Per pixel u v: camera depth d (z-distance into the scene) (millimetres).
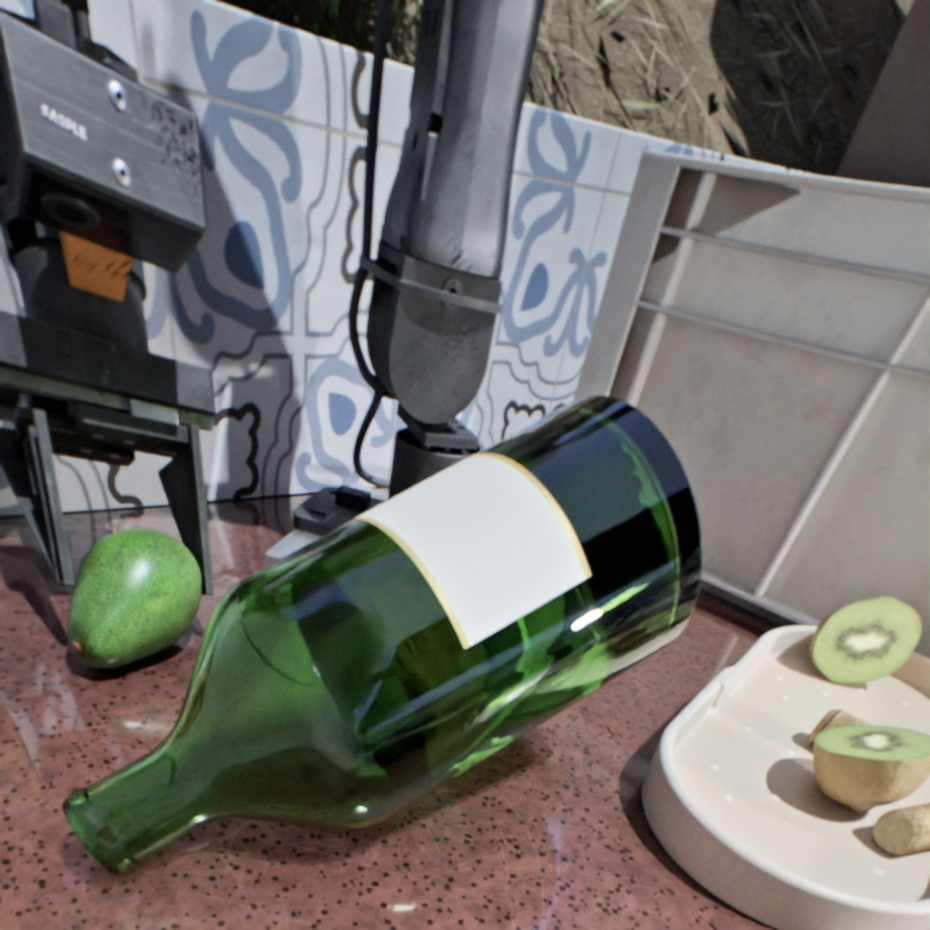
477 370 402
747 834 323
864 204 410
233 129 412
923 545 452
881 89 1034
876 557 472
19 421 336
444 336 385
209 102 400
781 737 391
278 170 435
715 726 389
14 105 242
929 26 985
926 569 457
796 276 441
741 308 465
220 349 474
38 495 346
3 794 285
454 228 351
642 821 338
